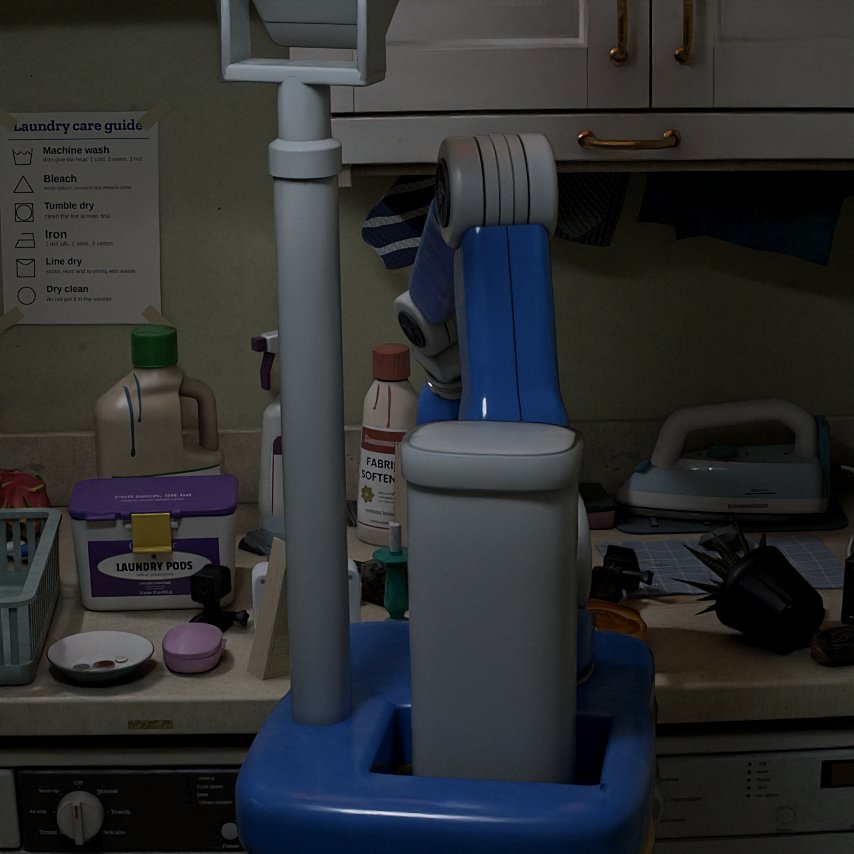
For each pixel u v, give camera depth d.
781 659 2.462
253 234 2.909
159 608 2.629
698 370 2.974
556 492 1.766
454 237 1.952
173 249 2.913
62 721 2.395
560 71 2.538
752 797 2.463
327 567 1.868
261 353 2.955
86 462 2.972
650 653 2.069
